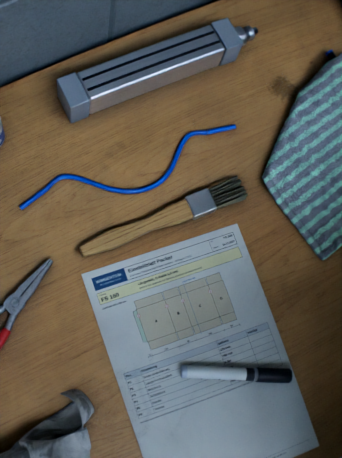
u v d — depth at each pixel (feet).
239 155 2.538
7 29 2.311
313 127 2.542
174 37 2.499
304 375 2.324
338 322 2.382
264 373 2.257
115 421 2.249
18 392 2.258
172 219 2.410
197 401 2.279
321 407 2.295
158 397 2.276
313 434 2.265
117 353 2.310
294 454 2.243
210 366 2.280
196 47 2.490
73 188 2.465
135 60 2.459
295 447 2.250
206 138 2.549
